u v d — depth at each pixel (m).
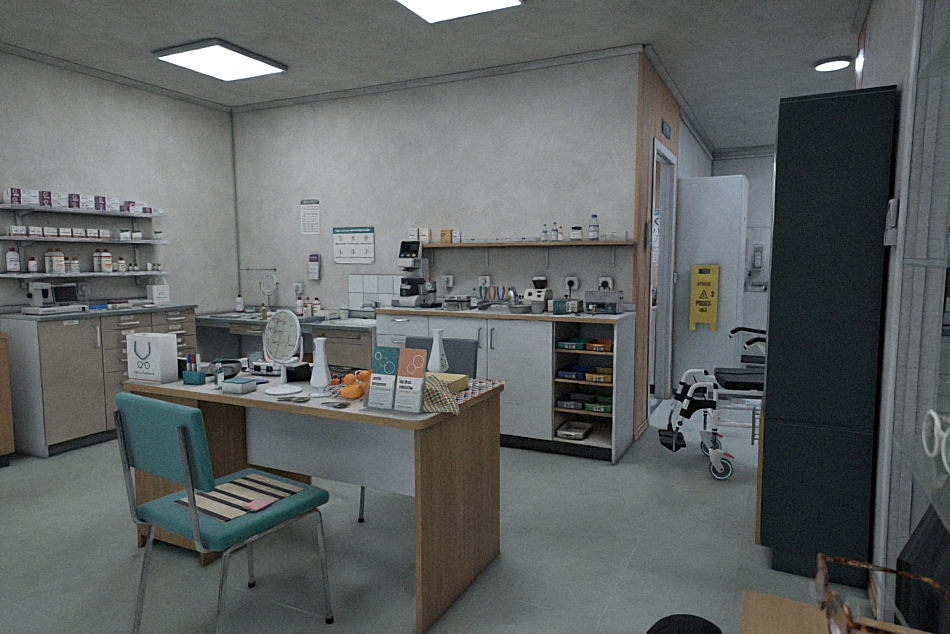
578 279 4.224
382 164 4.881
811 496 2.389
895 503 2.032
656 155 4.716
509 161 4.390
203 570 2.481
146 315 4.423
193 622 2.133
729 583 2.371
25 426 3.958
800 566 2.431
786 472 2.421
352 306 5.127
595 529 2.827
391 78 4.610
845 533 2.350
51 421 3.891
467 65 4.303
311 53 4.060
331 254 5.192
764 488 2.462
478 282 4.587
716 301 5.285
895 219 2.077
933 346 1.949
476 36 3.746
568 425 4.079
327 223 5.182
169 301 4.904
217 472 2.546
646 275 4.351
